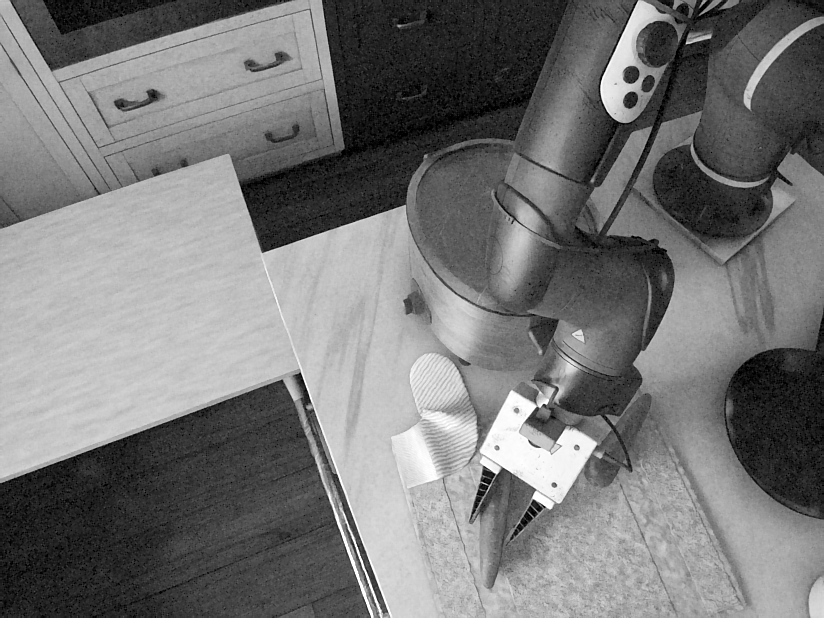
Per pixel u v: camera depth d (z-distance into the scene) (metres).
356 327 0.875
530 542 0.714
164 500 1.647
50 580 1.532
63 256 1.199
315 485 1.668
